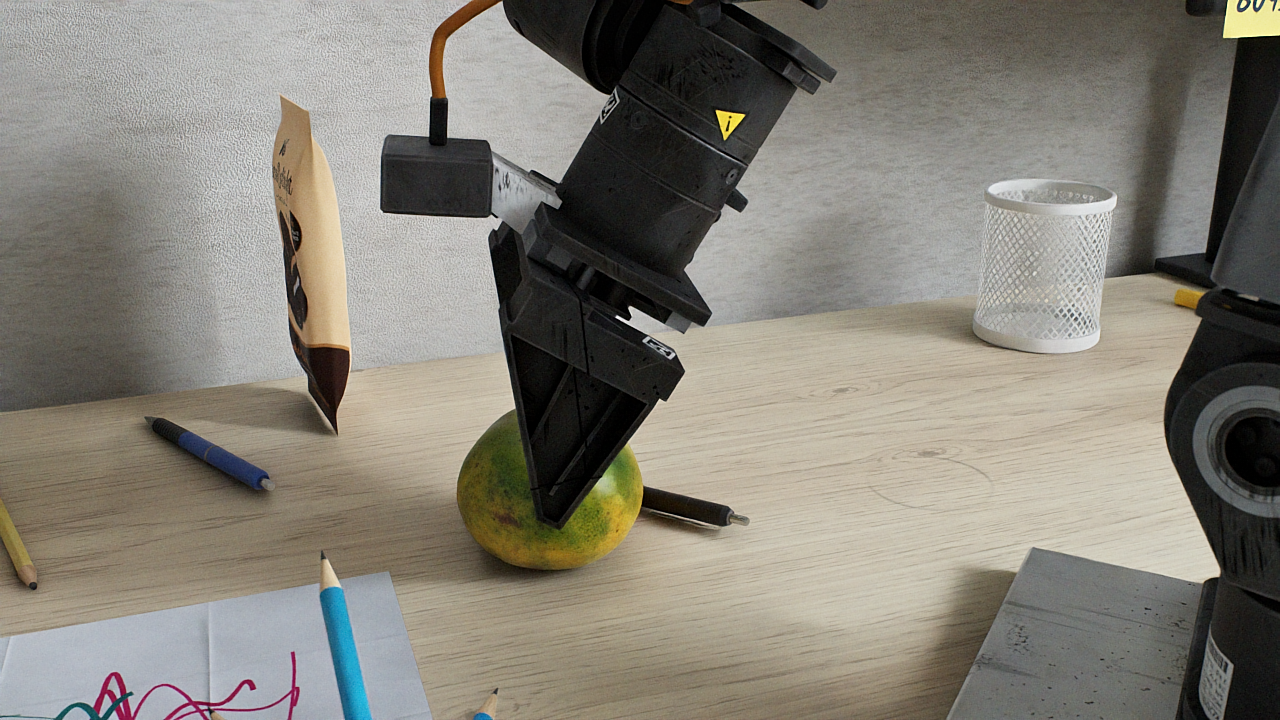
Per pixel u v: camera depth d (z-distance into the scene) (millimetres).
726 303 872
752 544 544
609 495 502
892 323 841
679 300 457
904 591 505
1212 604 449
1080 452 635
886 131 871
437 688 444
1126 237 975
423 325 802
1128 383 728
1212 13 618
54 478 616
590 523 498
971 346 794
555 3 490
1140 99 936
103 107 697
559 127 790
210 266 745
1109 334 814
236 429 674
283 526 565
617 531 509
